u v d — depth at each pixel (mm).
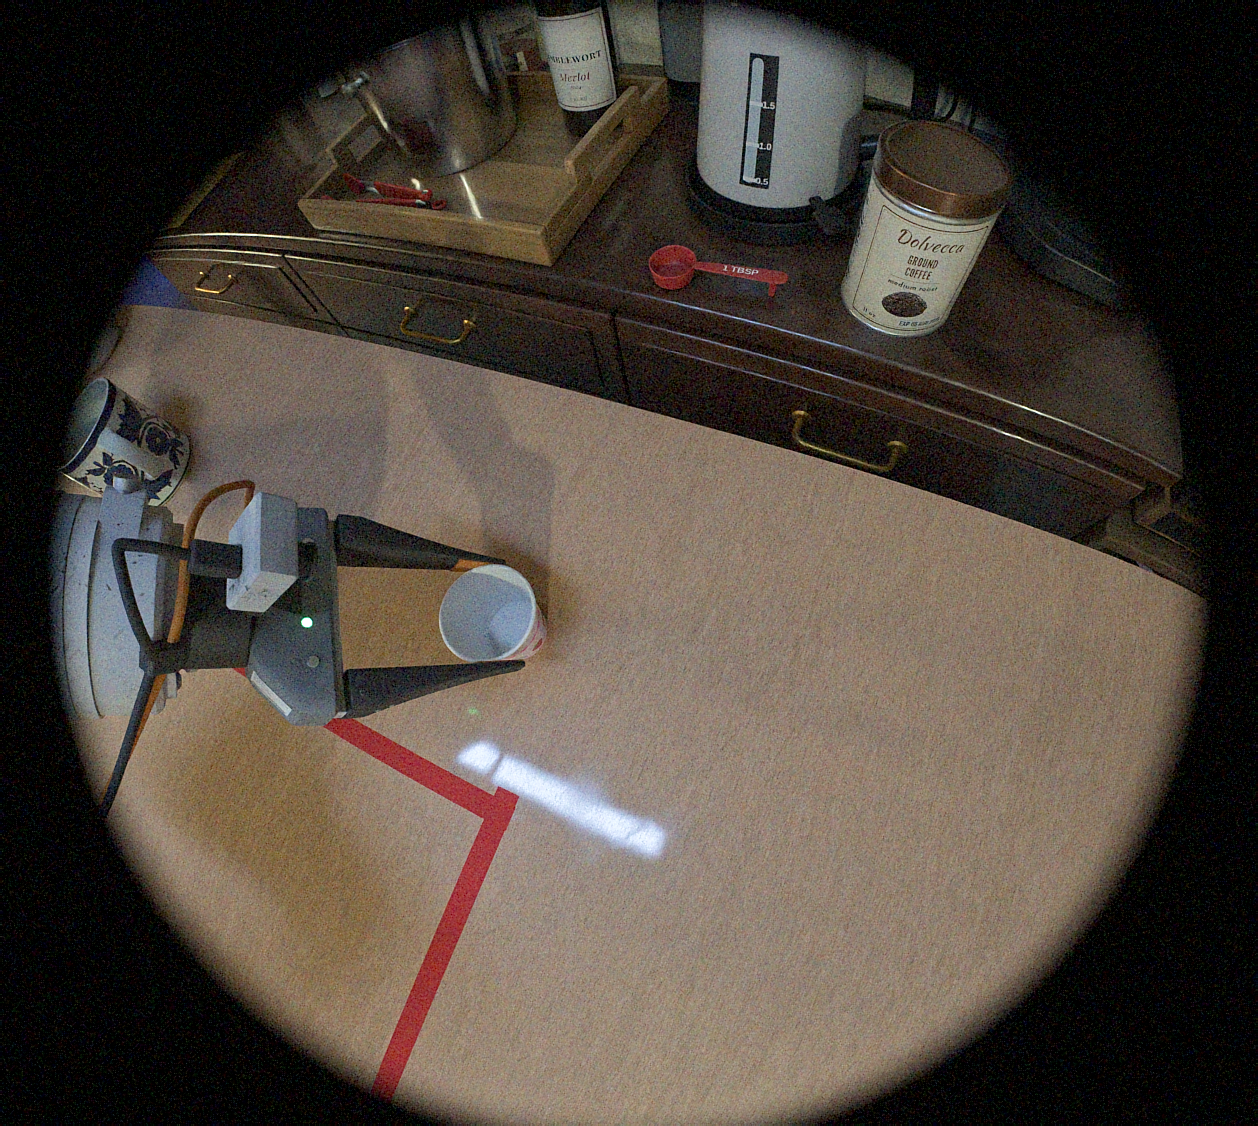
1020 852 287
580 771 341
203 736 386
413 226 498
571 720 352
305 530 249
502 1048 290
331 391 481
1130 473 382
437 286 568
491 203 517
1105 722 301
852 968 282
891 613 345
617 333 532
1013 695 317
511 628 372
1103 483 398
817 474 384
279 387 495
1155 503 424
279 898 337
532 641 337
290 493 448
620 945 304
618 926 308
